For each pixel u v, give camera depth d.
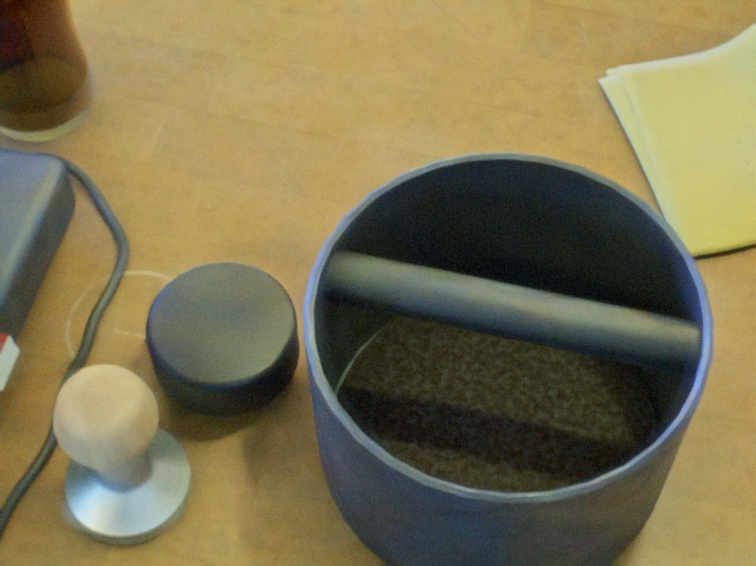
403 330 0.720
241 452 0.702
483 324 0.623
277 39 0.842
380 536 0.644
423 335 0.717
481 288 0.623
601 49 0.840
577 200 0.665
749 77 0.808
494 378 0.703
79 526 0.681
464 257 0.715
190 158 0.796
